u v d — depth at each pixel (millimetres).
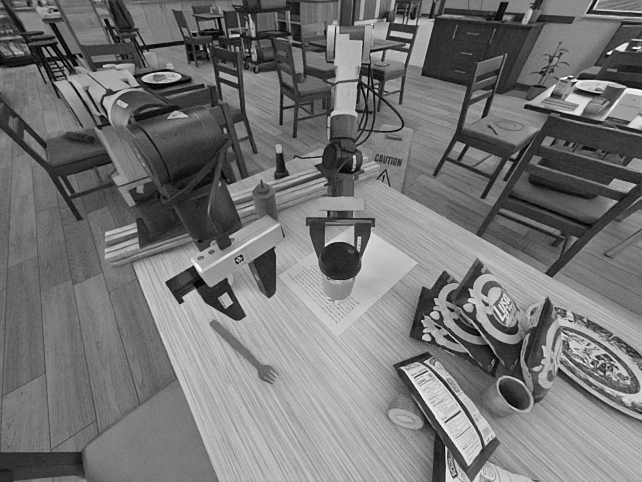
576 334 530
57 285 1535
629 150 984
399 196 875
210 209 219
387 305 588
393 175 1727
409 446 412
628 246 1556
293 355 513
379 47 2652
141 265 678
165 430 666
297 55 5858
